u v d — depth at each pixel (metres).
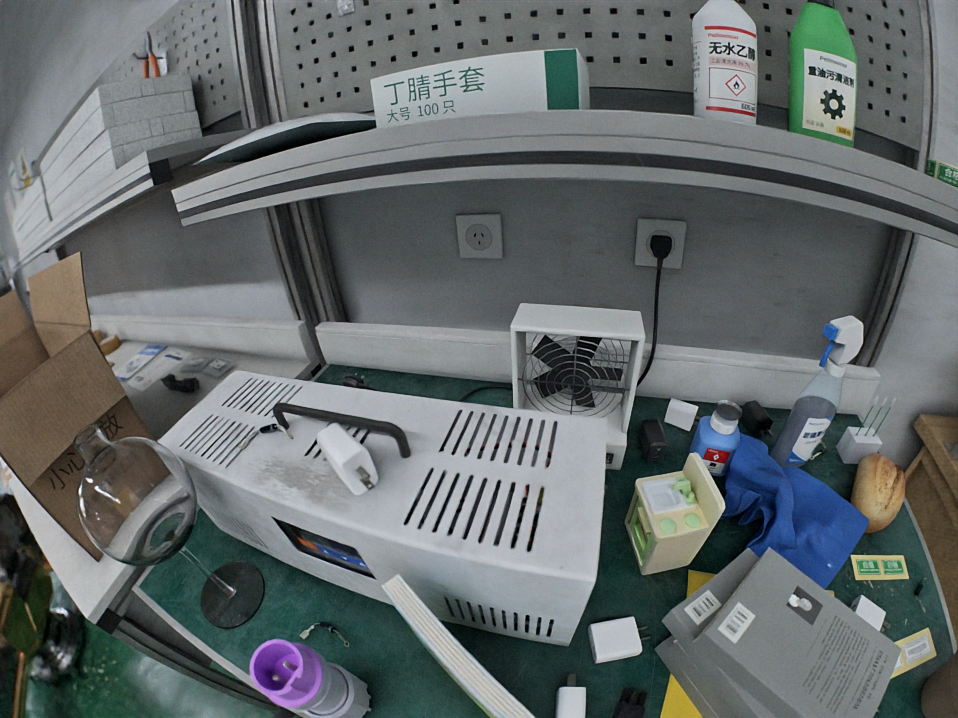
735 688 0.188
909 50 0.201
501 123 0.293
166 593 0.379
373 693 0.304
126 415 0.486
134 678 0.696
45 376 0.336
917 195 0.186
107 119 0.397
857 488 0.368
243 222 0.803
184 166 0.645
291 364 0.881
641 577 0.394
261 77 0.582
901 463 0.624
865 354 0.502
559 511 0.275
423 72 0.331
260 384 0.455
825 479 0.446
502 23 0.419
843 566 0.324
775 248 0.522
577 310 0.504
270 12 0.454
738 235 0.535
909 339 0.483
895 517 0.345
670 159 0.269
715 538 0.417
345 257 0.783
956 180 0.185
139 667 0.737
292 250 0.777
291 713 0.727
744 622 0.212
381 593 0.363
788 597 0.216
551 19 0.399
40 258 1.354
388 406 0.399
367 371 0.825
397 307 0.820
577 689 0.268
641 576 0.396
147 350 1.056
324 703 0.222
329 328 0.800
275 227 0.725
